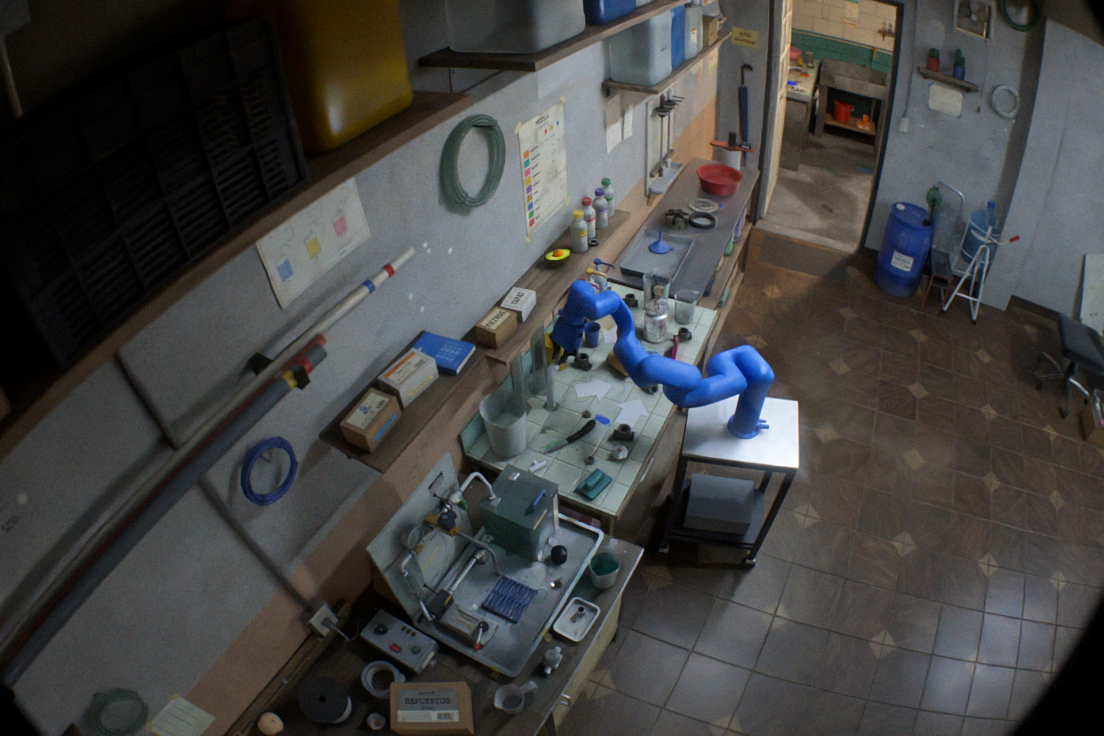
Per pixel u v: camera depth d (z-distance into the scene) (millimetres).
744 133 4080
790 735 1661
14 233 386
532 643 1456
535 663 1407
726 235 2884
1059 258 3028
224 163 604
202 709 1046
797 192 5026
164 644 937
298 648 1376
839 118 5896
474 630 1464
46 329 438
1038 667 1443
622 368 2150
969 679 1577
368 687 1314
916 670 1721
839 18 5523
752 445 1942
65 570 634
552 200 2045
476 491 1899
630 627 2195
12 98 492
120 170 488
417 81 1274
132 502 757
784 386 3191
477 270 1740
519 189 1827
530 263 2030
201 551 1025
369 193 1252
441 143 1423
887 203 3783
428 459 1772
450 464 1483
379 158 819
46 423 672
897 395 3009
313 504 1335
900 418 2870
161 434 895
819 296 3808
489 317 1733
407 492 1711
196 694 1027
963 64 2782
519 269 1971
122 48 643
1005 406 2766
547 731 1583
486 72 1495
